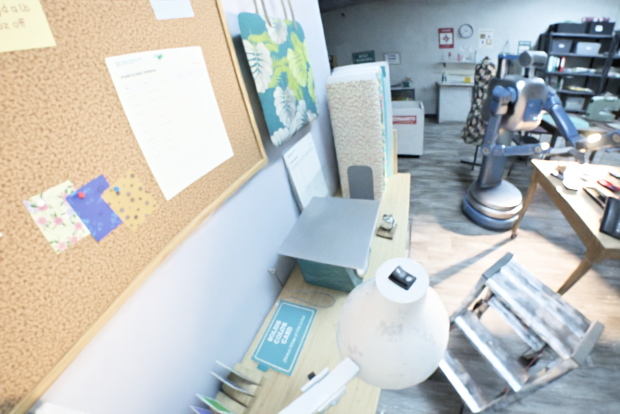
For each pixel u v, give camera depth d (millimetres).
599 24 1762
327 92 785
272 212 639
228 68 409
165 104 296
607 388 504
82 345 181
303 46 622
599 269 972
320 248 548
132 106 246
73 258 188
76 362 177
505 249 1449
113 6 182
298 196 752
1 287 114
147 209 288
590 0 1787
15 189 129
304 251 551
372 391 395
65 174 178
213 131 399
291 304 638
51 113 153
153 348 293
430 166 2796
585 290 920
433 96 4345
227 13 381
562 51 2326
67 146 176
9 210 125
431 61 3903
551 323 429
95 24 170
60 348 159
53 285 163
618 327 663
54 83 149
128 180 256
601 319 744
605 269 949
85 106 188
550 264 1185
